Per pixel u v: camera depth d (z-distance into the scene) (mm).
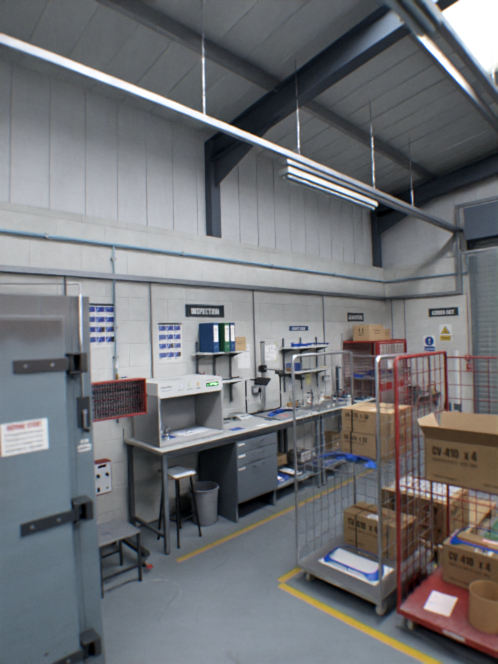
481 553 2539
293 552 3480
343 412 3171
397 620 2565
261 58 3838
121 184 4164
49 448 1927
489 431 2499
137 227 4148
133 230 4116
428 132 5497
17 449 1829
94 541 2146
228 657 2307
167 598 2880
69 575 1964
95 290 3831
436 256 6988
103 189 4030
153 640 2455
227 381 4560
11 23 3071
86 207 3896
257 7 3251
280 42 3667
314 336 6090
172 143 4588
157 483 4223
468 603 2441
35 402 1891
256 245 5310
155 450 3536
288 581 3056
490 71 4404
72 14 3087
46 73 3642
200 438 3881
